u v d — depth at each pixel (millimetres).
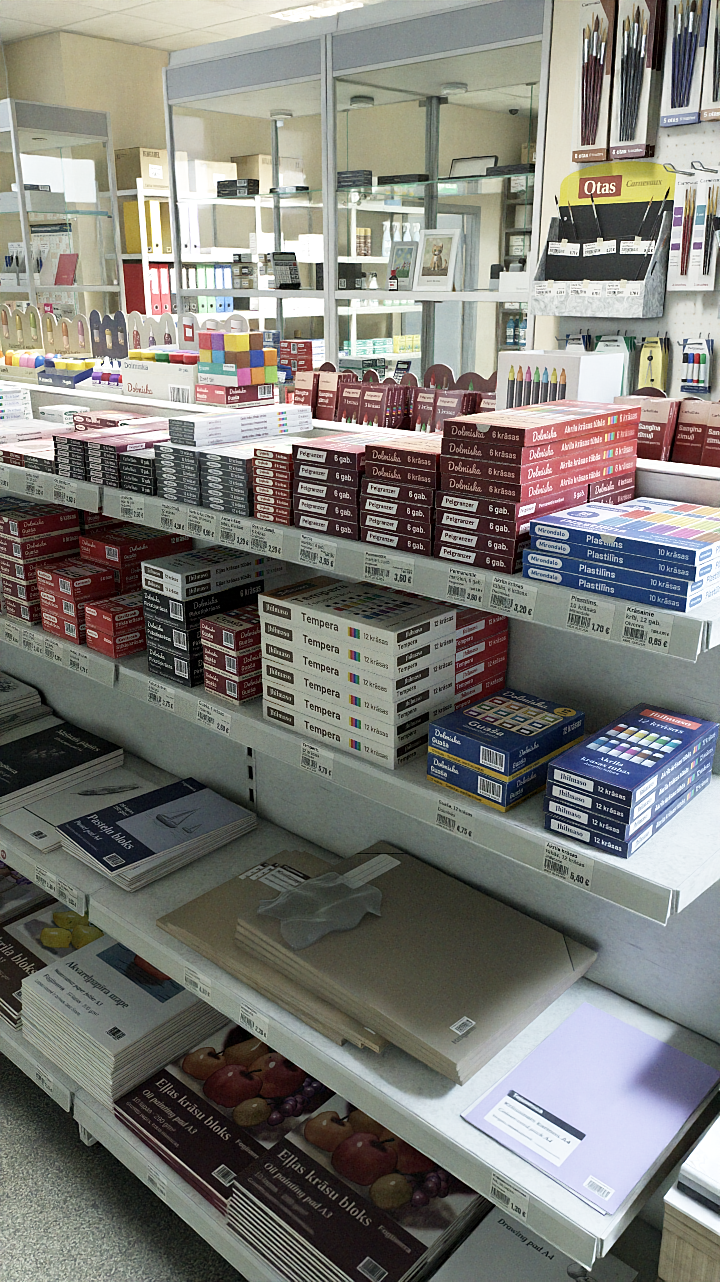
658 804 1190
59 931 2252
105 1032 1835
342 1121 1696
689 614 1001
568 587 1089
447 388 1692
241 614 1585
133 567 1853
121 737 2315
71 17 6095
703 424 1375
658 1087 1354
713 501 1243
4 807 2020
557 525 1081
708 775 1298
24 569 1866
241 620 1557
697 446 1384
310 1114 1766
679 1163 1538
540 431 1105
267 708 1491
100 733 2374
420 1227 1510
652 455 1402
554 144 3019
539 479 1130
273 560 1686
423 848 1740
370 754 1369
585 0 2776
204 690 1609
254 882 1758
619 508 1157
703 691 1315
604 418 1200
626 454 1262
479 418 1159
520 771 1243
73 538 1927
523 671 1501
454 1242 1536
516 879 1614
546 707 1341
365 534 1269
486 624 1447
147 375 2026
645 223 2872
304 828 1947
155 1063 1870
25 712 2460
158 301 6823
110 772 2196
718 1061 1406
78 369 2214
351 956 1486
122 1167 1887
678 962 1447
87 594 1796
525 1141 1270
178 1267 1700
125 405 1992
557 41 2938
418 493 1196
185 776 2179
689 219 2757
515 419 1150
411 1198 1557
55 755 2179
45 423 2009
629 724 1280
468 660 1430
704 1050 1425
